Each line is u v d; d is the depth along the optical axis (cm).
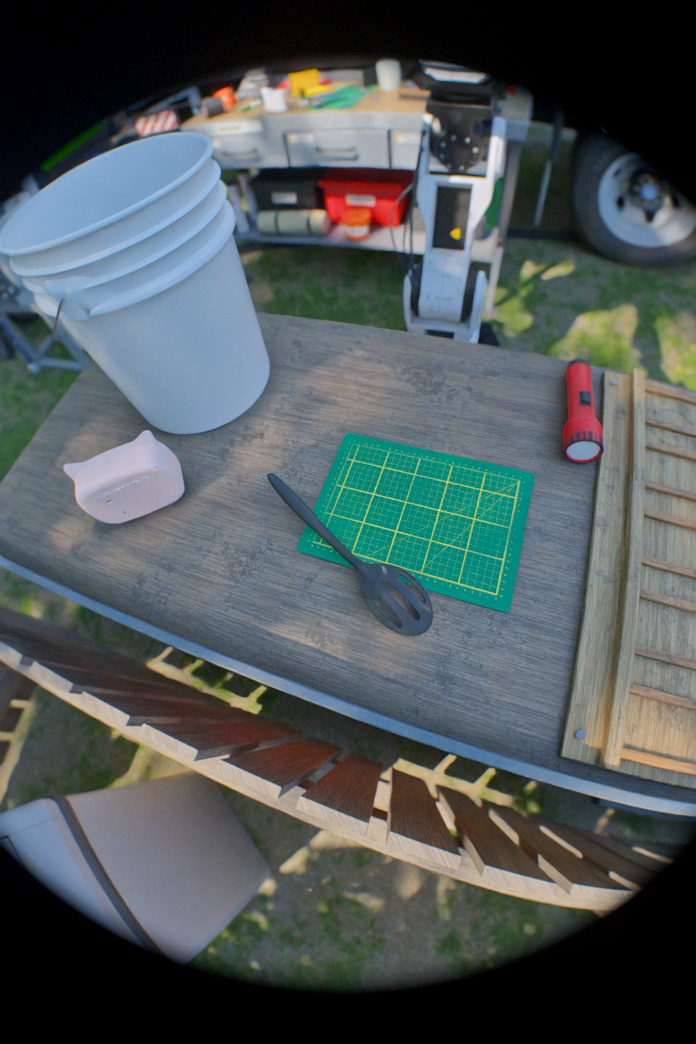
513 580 53.2
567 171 238.6
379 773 86.7
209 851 82.6
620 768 41.3
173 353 54.8
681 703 42.6
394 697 48.9
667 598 48.0
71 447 73.4
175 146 50.0
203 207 44.6
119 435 73.0
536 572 53.6
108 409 76.5
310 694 44.6
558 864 48.6
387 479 62.1
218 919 66.5
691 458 56.2
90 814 61.4
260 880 90.1
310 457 65.8
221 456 68.0
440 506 59.1
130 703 60.8
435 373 70.7
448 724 46.9
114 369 57.0
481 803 92.8
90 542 63.6
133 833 67.0
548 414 64.4
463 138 72.6
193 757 49.9
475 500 58.9
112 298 45.0
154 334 51.2
